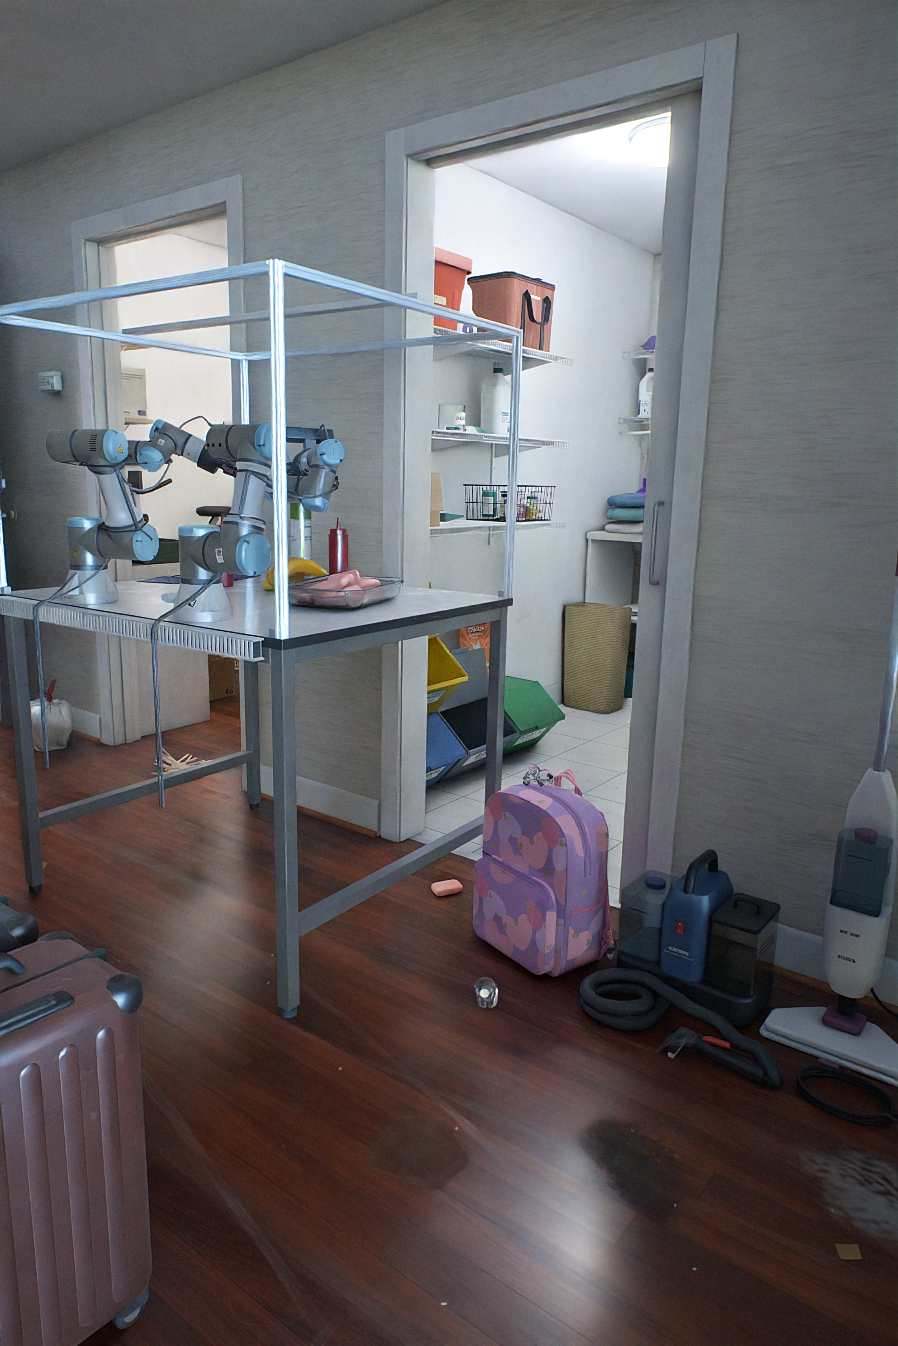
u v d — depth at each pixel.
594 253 4.454
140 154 3.220
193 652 4.230
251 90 2.845
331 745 3.080
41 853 2.536
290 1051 1.863
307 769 3.175
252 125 2.865
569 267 4.293
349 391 2.786
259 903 2.504
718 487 2.126
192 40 2.607
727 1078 1.806
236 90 2.885
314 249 2.785
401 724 2.866
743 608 2.134
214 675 4.731
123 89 2.949
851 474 1.944
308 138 2.732
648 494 2.281
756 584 2.106
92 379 3.608
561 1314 1.287
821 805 2.092
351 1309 1.288
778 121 1.926
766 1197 1.506
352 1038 1.910
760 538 2.084
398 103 2.513
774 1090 1.773
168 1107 1.691
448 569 3.881
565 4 2.175
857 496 1.944
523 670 4.489
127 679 3.915
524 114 2.270
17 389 3.970
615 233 4.532
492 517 3.854
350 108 2.618
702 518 2.161
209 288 5.736
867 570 1.954
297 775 3.213
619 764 3.807
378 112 2.559
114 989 1.137
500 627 2.479
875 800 1.842
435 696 3.266
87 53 2.701
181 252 5.540
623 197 3.958
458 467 3.834
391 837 2.951
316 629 1.904
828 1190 1.524
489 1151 1.597
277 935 1.947
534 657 4.555
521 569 4.341
